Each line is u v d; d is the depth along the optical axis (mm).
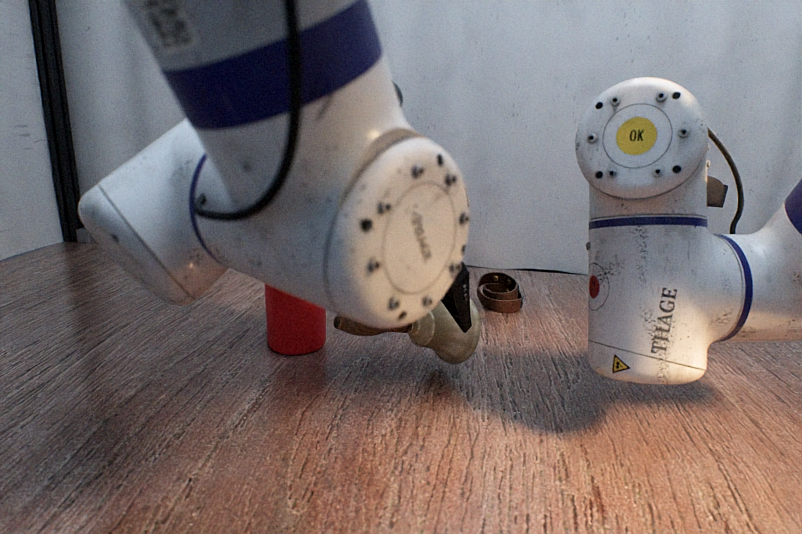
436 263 275
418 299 270
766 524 387
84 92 1017
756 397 568
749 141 892
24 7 942
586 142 425
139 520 372
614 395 565
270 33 192
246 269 302
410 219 251
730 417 529
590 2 866
